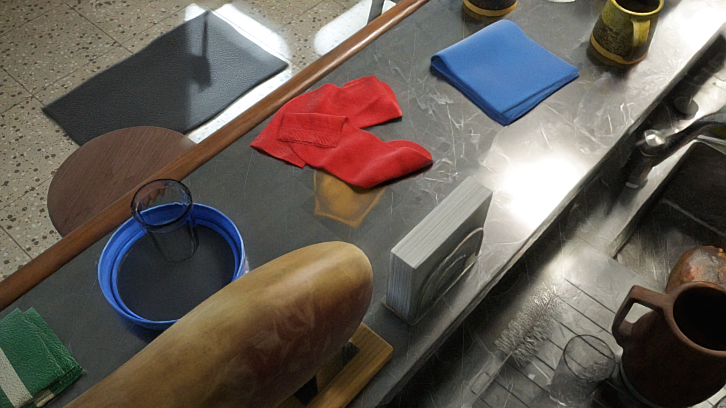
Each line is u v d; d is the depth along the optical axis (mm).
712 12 1210
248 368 574
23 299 842
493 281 882
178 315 829
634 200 1140
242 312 580
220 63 2645
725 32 1411
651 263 1278
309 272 630
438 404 923
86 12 2831
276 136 1007
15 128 2430
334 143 999
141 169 1375
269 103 1049
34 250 2120
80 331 817
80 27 2772
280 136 1004
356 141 997
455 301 850
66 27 2771
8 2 2863
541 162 991
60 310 833
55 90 2549
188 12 2841
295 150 989
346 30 2787
